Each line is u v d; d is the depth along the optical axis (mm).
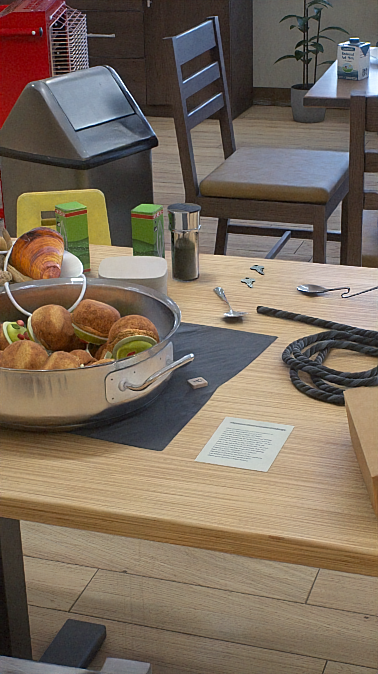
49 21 3764
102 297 1604
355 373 1503
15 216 3447
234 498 1253
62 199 2827
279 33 6346
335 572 2433
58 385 1353
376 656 2184
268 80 6462
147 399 1420
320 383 1483
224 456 1336
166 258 1958
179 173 5277
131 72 6245
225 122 3783
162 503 1247
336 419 1413
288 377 1524
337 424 1401
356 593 2364
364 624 2272
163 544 2544
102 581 2425
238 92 6247
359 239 2747
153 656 2200
